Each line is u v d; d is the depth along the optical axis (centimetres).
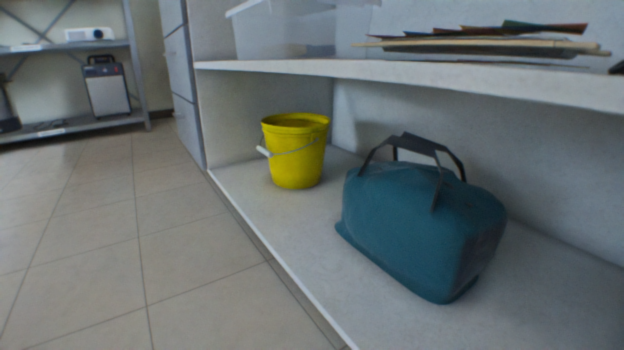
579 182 54.5
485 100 68.8
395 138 51.9
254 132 108.4
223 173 99.4
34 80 184.7
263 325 52.8
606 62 46.1
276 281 64.0
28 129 170.3
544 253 55.7
